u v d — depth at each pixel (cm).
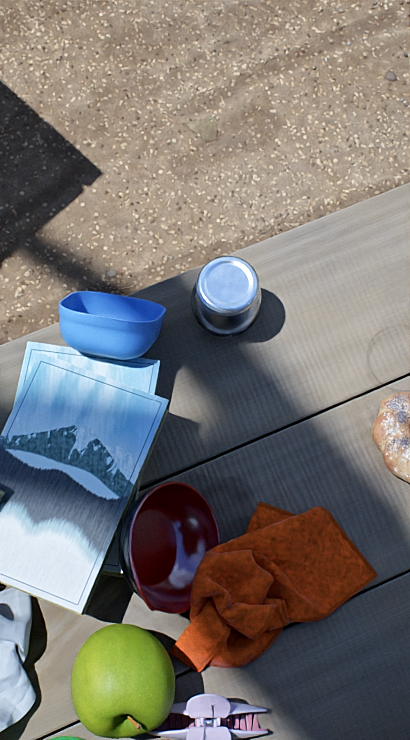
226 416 104.8
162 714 89.1
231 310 100.3
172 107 208.1
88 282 195.9
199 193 202.0
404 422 101.8
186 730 92.0
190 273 109.8
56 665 97.0
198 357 106.8
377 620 98.7
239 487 102.6
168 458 103.4
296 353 107.0
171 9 215.5
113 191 202.0
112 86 209.5
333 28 214.4
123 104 208.2
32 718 95.5
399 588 99.6
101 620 98.4
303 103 208.6
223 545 99.1
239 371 106.4
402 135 206.5
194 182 202.8
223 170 203.7
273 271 109.9
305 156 204.8
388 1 216.6
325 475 103.0
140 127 206.6
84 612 94.5
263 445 103.9
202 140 205.8
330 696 96.4
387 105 208.7
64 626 98.1
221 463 103.3
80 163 203.9
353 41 213.4
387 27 214.6
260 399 105.4
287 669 97.2
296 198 201.9
